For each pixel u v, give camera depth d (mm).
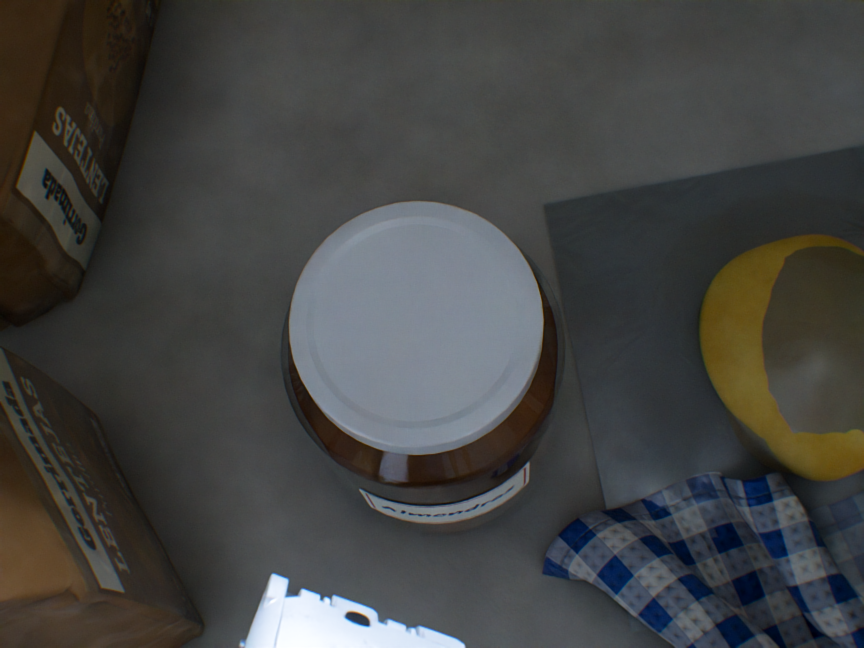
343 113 699
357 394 486
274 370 667
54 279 647
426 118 695
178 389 668
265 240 684
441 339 489
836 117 680
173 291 681
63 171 618
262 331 672
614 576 606
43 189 602
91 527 516
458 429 480
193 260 684
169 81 710
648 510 632
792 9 697
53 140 601
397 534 643
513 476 546
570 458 646
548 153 686
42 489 493
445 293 493
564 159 684
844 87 684
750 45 693
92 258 688
